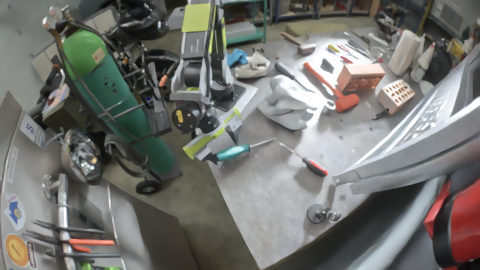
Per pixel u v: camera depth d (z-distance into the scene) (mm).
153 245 605
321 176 538
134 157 1057
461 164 130
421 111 409
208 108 451
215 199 1370
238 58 922
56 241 158
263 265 395
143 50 1607
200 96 372
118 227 447
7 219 81
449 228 87
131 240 477
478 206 52
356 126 642
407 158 251
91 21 1621
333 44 1016
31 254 98
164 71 1658
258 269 1035
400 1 3928
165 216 926
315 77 817
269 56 925
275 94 606
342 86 740
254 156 594
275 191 522
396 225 428
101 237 298
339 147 594
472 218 54
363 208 1127
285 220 468
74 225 264
